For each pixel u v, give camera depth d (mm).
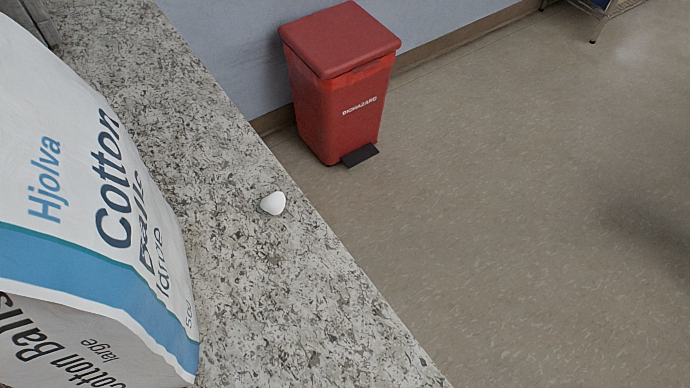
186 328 416
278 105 1785
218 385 425
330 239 519
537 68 2123
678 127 1911
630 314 1424
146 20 761
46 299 233
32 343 273
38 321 263
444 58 2154
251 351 444
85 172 303
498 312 1421
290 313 467
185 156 588
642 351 1357
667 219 1637
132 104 643
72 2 788
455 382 1296
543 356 1343
